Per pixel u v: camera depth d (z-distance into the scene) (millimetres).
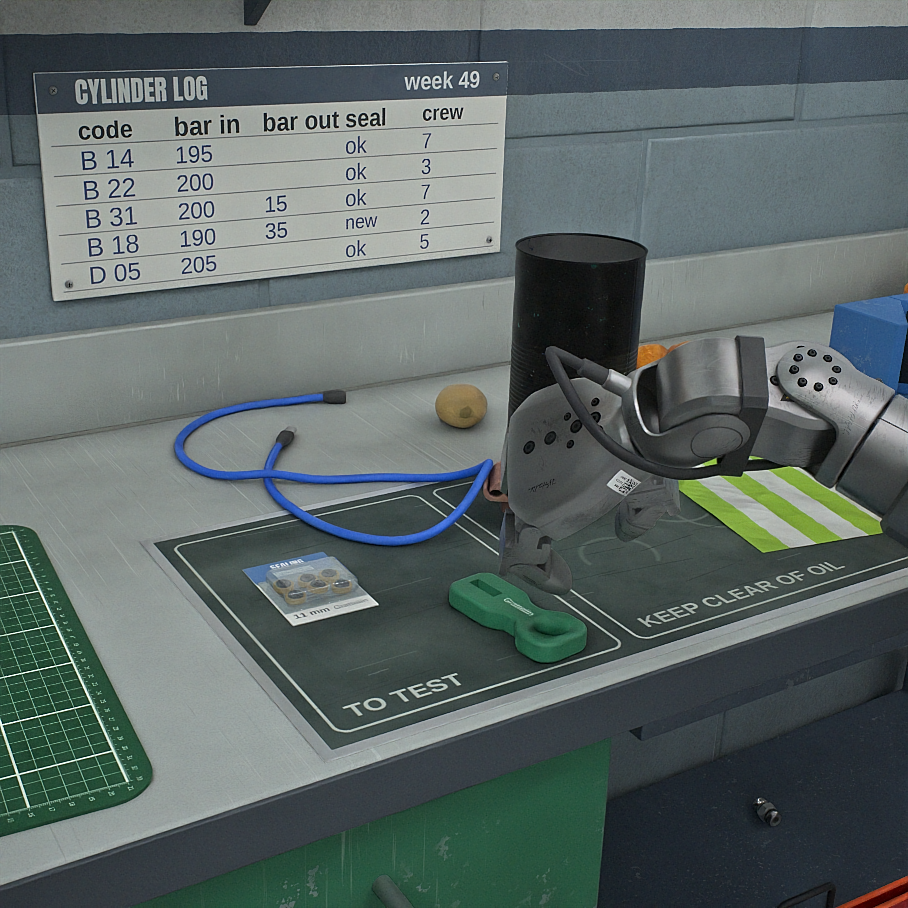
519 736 743
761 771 1750
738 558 936
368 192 1224
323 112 1173
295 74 1147
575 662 794
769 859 1581
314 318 1212
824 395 640
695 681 811
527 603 832
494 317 1322
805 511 1016
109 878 625
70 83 1048
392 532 960
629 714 788
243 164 1149
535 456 709
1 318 1089
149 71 1078
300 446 1116
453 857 782
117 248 1114
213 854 654
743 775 1740
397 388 1267
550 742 759
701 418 645
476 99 1252
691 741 1780
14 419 1092
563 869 841
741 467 677
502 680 772
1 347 1066
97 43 1055
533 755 755
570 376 963
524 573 756
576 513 694
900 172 1617
